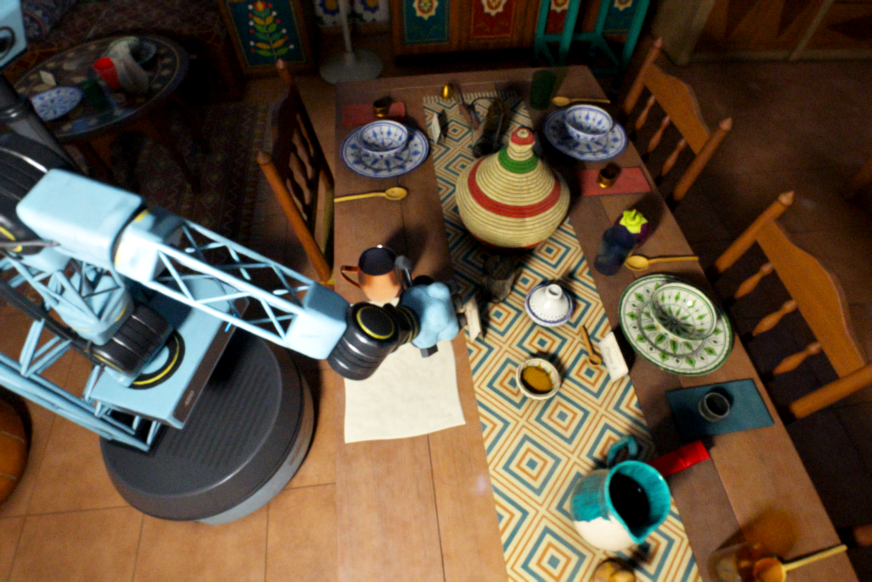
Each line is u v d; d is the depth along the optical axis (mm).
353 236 1113
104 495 1459
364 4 2906
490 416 866
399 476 808
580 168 1249
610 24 2755
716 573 691
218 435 1277
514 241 1015
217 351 1113
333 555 1373
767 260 2001
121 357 896
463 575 723
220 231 2083
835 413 1609
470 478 806
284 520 1427
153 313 946
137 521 1418
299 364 1724
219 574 1340
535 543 746
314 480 1495
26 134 766
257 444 1264
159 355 1051
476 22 2655
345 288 1029
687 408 867
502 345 949
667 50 2936
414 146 1273
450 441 842
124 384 991
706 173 2313
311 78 2776
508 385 900
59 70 1895
